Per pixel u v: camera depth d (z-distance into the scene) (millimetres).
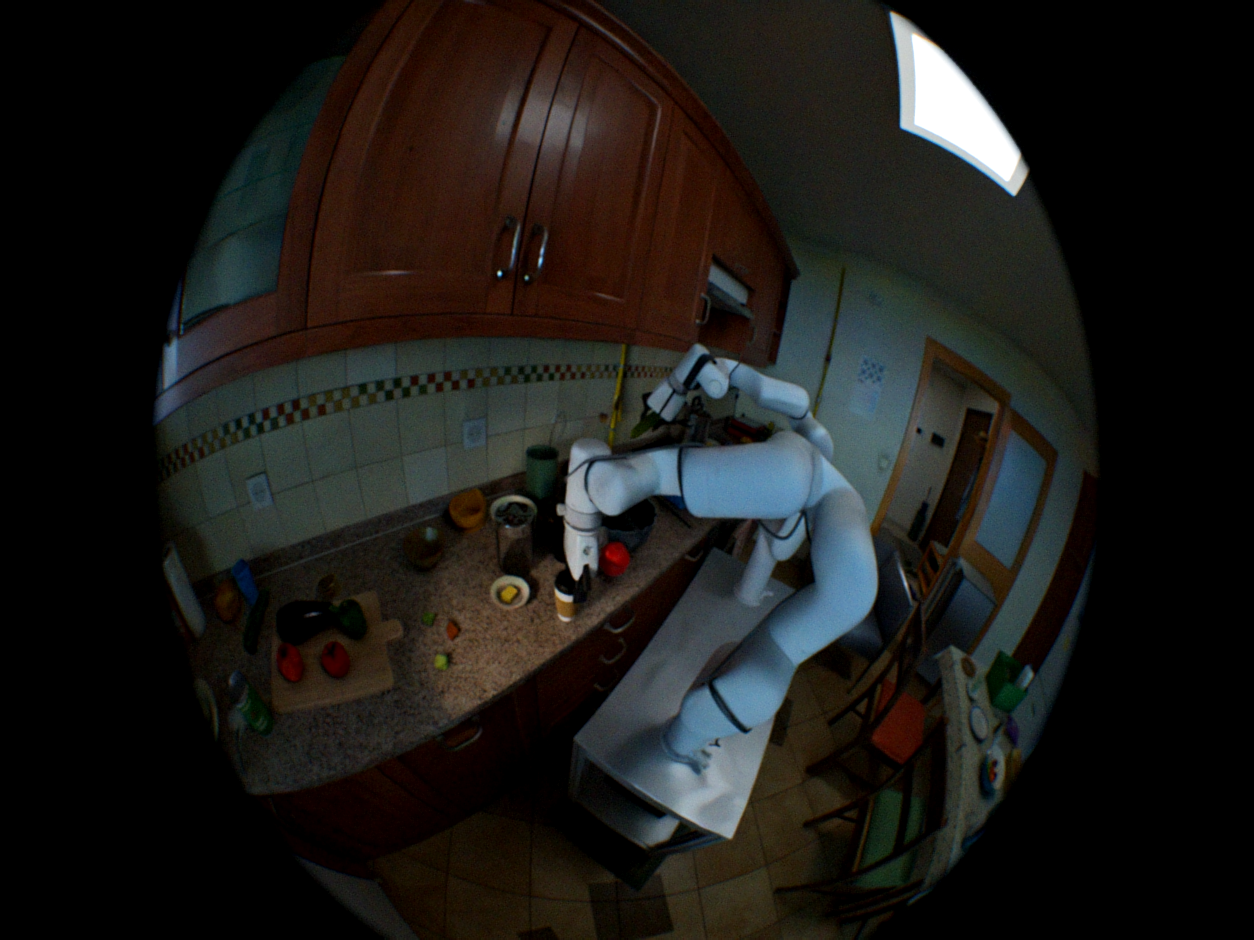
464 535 816
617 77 419
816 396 2201
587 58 339
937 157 298
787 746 1091
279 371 340
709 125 675
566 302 634
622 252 696
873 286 1640
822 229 1590
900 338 1587
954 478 2506
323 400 474
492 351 846
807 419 840
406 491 758
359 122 140
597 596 747
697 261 955
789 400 778
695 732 376
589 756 521
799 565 2517
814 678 1472
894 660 904
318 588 452
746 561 2497
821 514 334
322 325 265
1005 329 714
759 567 945
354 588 515
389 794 299
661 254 804
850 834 524
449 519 855
